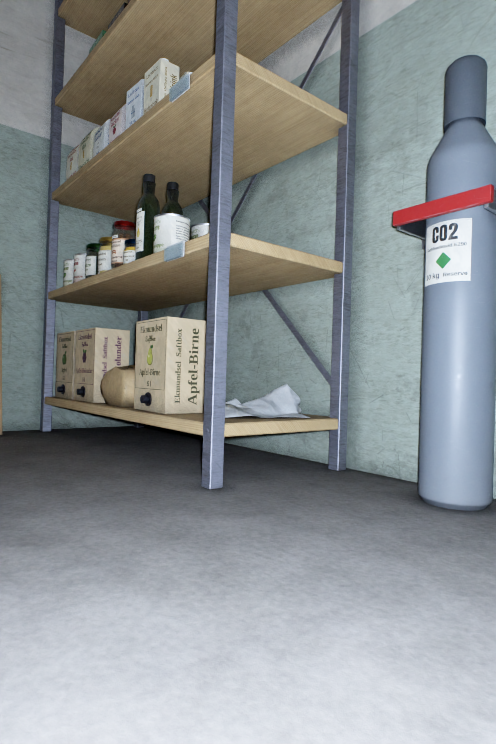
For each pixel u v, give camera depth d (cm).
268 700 36.7
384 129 128.9
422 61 120.8
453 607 52.9
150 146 147.5
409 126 123.1
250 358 169.2
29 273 197.9
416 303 120.1
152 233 141.1
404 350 122.3
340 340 130.9
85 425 213.3
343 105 132.5
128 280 150.9
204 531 76.2
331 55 144.2
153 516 83.4
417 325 119.7
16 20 193.8
